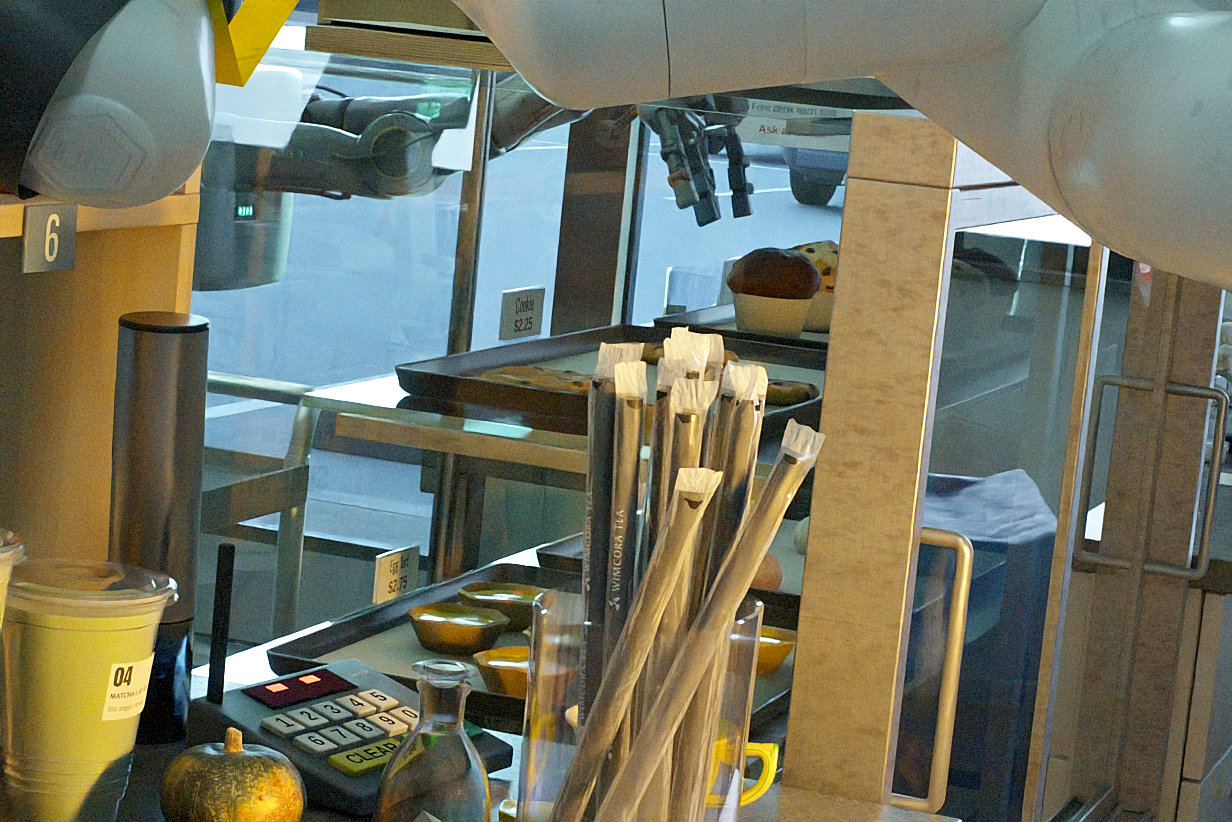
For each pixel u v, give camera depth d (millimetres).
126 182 896
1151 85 894
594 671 1469
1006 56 1002
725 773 2514
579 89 907
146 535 1661
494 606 2109
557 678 1907
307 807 1592
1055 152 996
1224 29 890
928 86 1011
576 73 900
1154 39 921
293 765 1511
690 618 1494
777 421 1849
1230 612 2713
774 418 1840
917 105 1018
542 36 894
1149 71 900
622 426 1435
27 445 1847
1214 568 2658
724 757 1625
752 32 895
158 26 883
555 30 890
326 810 1590
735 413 1438
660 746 1424
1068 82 995
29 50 863
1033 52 1002
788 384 1990
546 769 1717
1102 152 920
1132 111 900
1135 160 898
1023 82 1005
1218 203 882
